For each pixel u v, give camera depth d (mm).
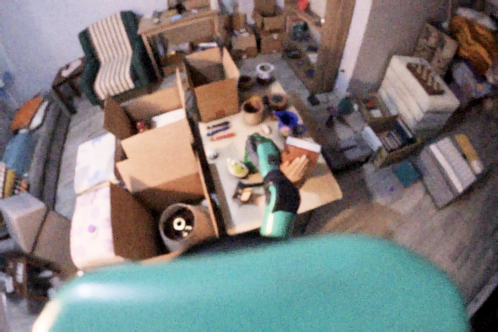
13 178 1187
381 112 2165
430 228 1568
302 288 62
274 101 1239
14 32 1382
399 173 1800
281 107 1241
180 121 1155
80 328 53
